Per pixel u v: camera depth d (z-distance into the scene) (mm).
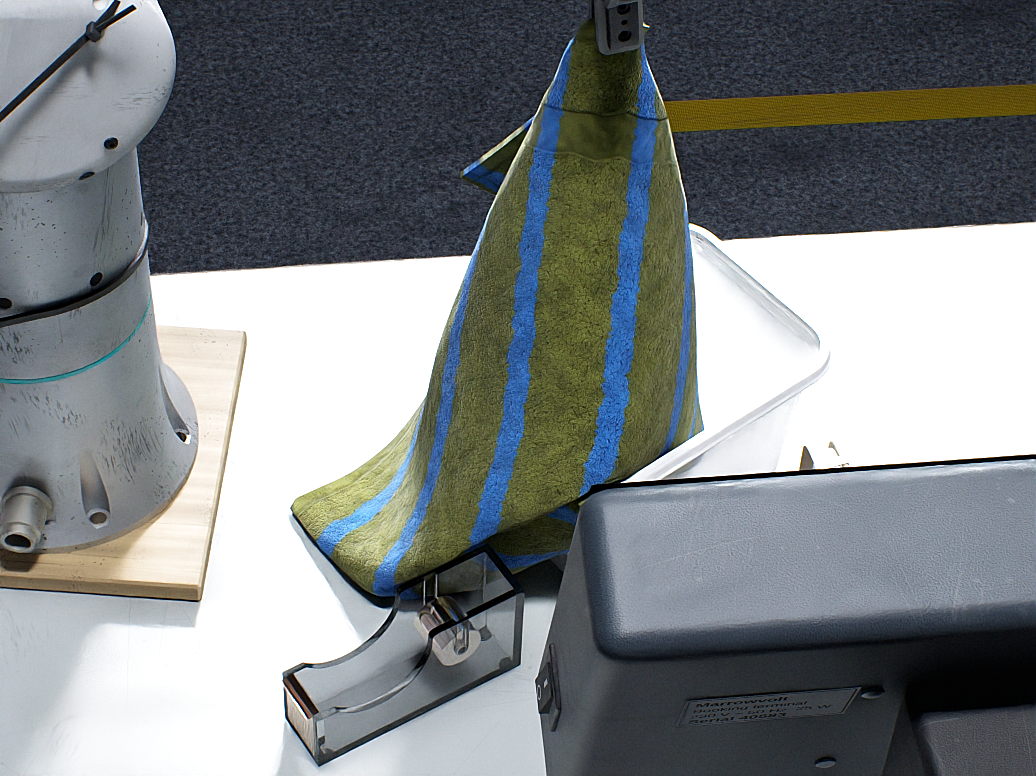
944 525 819
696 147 2673
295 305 1518
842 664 826
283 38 2765
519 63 2752
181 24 2775
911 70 2767
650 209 1262
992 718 846
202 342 1477
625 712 853
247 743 1311
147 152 2638
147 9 1066
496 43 2772
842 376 1496
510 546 1334
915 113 2720
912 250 1567
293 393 1472
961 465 833
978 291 1546
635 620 799
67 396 1308
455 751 1312
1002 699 851
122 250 1269
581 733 882
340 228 2574
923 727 844
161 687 1332
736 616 802
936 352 1511
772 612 803
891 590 809
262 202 2595
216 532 1402
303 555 1393
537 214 1259
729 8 2825
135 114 1098
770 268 1553
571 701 873
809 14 2824
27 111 1073
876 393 1488
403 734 1318
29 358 1280
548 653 918
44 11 1039
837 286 1545
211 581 1379
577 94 1221
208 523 1388
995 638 817
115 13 1055
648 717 862
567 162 1240
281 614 1366
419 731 1320
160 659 1344
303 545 1398
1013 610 810
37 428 1320
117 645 1349
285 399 1468
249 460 1437
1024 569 815
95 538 1372
